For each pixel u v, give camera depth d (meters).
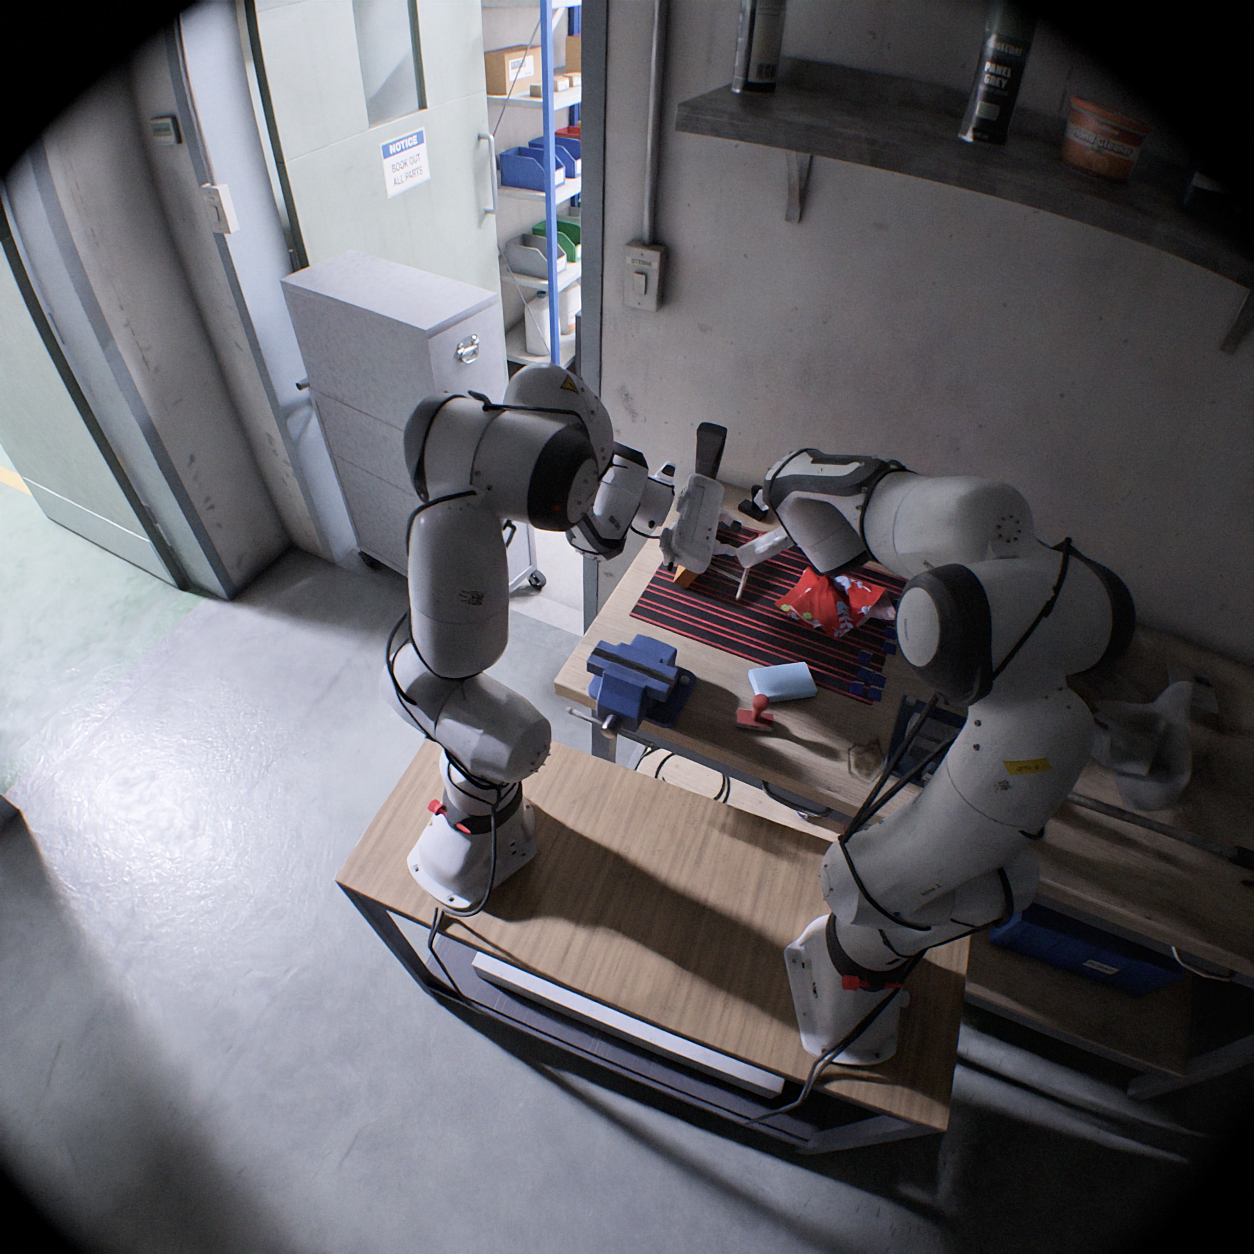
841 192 1.065
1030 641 0.541
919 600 0.568
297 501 2.462
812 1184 1.452
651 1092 1.573
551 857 1.120
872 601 1.340
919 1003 0.987
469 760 0.841
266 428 2.229
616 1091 1.573
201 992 1.665
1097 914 0.998
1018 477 1.274
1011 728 0.551
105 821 1.945
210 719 2.187
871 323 1.200
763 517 1.500
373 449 2.070
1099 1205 1.385
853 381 1.294
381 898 1.068
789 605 1.341
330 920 1.803
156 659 2.335
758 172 1.098
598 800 1.186
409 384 1.759
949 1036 0.957
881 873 0.705
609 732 1.089
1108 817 1.070
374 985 1.704
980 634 0.536
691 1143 1.506
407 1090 1.556
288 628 2.438
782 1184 1.453
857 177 1.038
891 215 1.057
